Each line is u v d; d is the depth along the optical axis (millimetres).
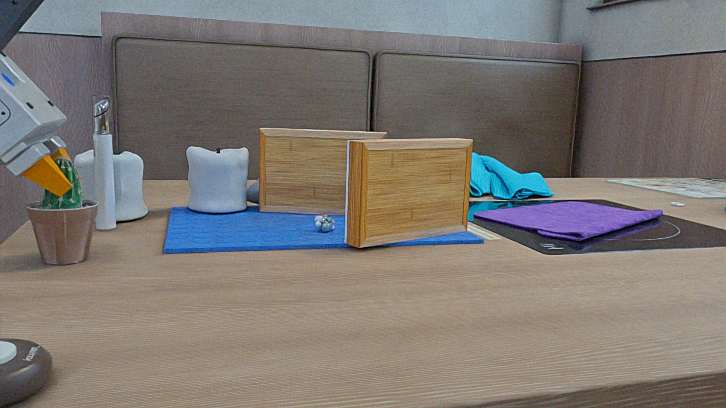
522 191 925
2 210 1549
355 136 713
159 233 624
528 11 1880
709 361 354
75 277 469
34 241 574
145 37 1396
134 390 296
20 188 1552
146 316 393
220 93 1454
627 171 1639
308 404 288
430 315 413
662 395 332
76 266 498
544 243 640
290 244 579
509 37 1877
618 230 722
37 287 443
